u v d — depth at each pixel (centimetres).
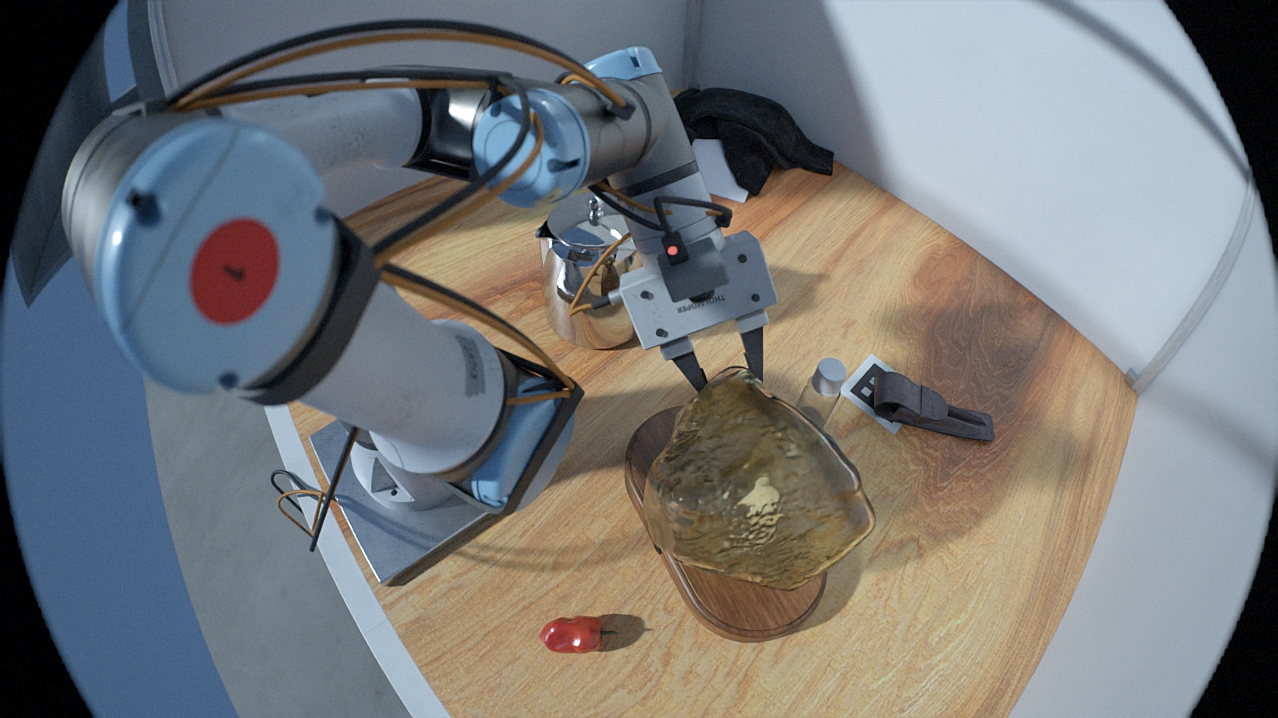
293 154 11.2
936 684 38.3
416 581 43.6
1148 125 41.4
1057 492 50.0
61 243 216.3
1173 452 37.7
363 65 61.9
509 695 38.1
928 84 67.6
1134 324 57.4
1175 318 50.3
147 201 8.7
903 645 40.9
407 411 23.1
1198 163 36.2
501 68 77.9
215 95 13.7
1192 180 38.7
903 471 52.0
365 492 47.3
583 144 25.4
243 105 18.6
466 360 27.1
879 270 71.5
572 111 24.7
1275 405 16.0
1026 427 55.6
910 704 37.4
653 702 38.4
